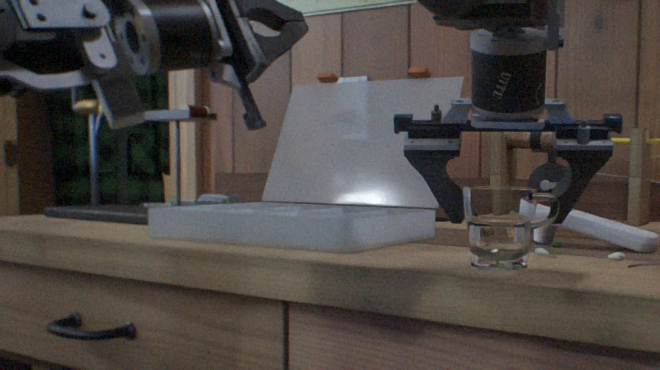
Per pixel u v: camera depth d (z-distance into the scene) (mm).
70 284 751
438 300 499
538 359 487
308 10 1199
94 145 980
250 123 521
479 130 485
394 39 1121
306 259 564
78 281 743
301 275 561
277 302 604
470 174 1068
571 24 975
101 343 730
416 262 557
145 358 696
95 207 965
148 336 692
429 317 504
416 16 1099
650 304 425
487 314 480
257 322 617
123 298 708
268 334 612
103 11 431
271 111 1259
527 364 491
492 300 478
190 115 868
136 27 471
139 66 486
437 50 1084
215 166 1337
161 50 473
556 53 991
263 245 660
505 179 887
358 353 564
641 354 451
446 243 710
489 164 1051
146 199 2418
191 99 1331
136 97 509
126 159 2328
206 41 497
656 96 924
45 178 2184
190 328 661
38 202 2167
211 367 650
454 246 680
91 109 965
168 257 639
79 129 2151
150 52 468
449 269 521
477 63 449
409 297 511
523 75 443
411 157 479
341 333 571
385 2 1121
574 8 972
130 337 700
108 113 501
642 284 466
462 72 1064
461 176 1075
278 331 606
